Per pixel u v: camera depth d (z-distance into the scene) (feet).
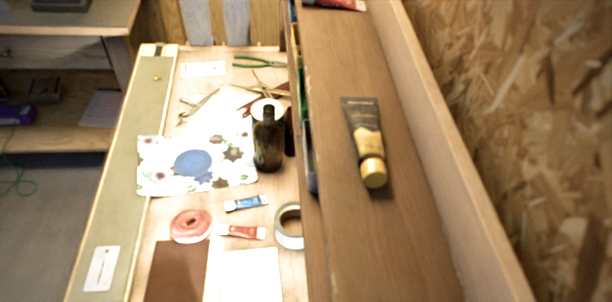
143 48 4.604
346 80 1.848
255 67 4.597
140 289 2.902
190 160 3.670
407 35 1.726
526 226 1.153
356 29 2.120
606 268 0.894
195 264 3.041
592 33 0.915
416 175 1.509
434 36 1.728
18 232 6.384
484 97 1.351
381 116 1.706
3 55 5.088
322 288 1.962
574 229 0.978
